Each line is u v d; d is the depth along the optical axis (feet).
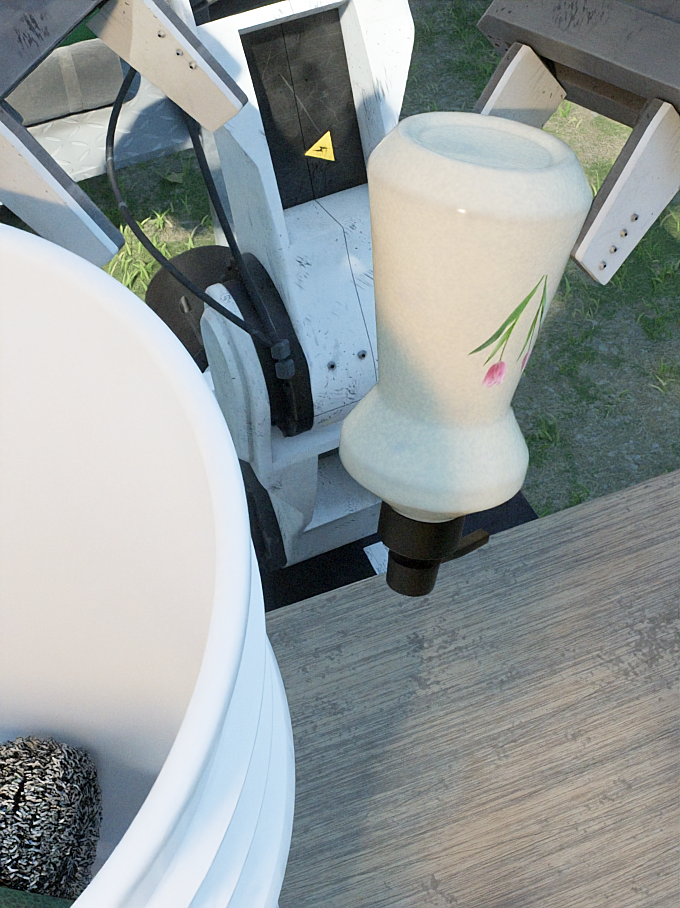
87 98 6.224
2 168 1.498
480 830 2.255
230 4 8.577
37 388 1.510
